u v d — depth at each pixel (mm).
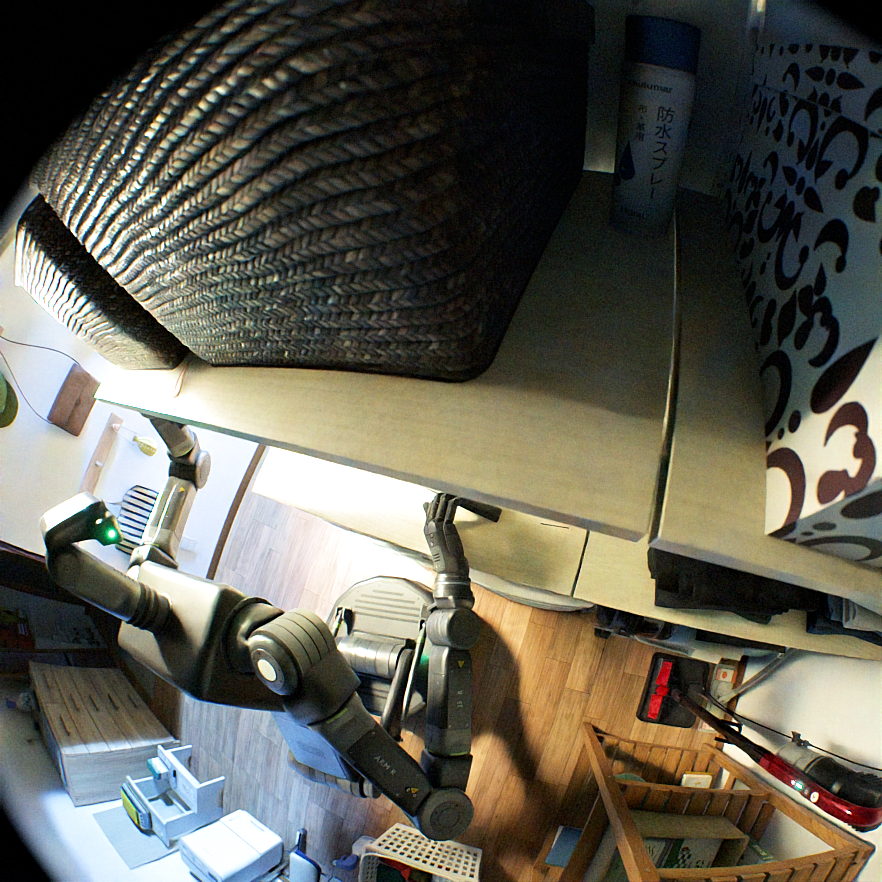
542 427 162
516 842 1027
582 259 203
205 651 303
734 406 159
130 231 60
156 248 77
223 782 1105
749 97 113
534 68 73
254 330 151
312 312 132
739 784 825
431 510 578
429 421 168
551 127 125
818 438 104
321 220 81
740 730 666
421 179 70
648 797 645
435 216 84
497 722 1207
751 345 171
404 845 916
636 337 176
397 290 115
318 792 1120
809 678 748
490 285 139
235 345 171
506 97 72
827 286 91
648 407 161
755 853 453
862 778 274
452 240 96
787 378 131
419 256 98
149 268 90
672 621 557
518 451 159
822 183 72
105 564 230
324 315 135
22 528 361
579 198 238
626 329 179
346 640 1009
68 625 1206
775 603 441
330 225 84
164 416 217
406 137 55
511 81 67
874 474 71
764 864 294
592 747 903
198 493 1308
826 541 120
